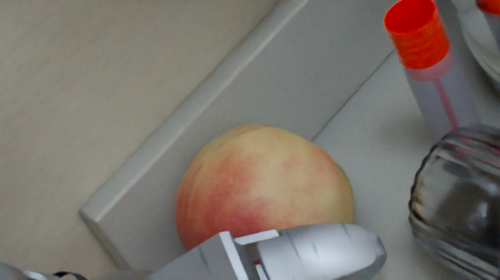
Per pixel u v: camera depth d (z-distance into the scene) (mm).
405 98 662
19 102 554
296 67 642
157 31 595
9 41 542
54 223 588
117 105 592
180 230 579
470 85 650
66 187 586
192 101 613
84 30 567
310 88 653
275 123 643
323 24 646
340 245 448
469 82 651
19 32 544
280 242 444
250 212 551
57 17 555
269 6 639
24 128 560
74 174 587
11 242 574
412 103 657
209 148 582
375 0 667
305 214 554
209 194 560
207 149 583
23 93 554
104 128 591
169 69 607
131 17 582
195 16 608
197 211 564
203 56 619
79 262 605
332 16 648
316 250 444
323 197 559
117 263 616
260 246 442
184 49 610
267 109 637
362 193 628
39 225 582
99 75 580
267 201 550
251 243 444
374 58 680
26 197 572
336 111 672
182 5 601
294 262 439
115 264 621
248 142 567
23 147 563
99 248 611
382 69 684
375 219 614
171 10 597
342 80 668
